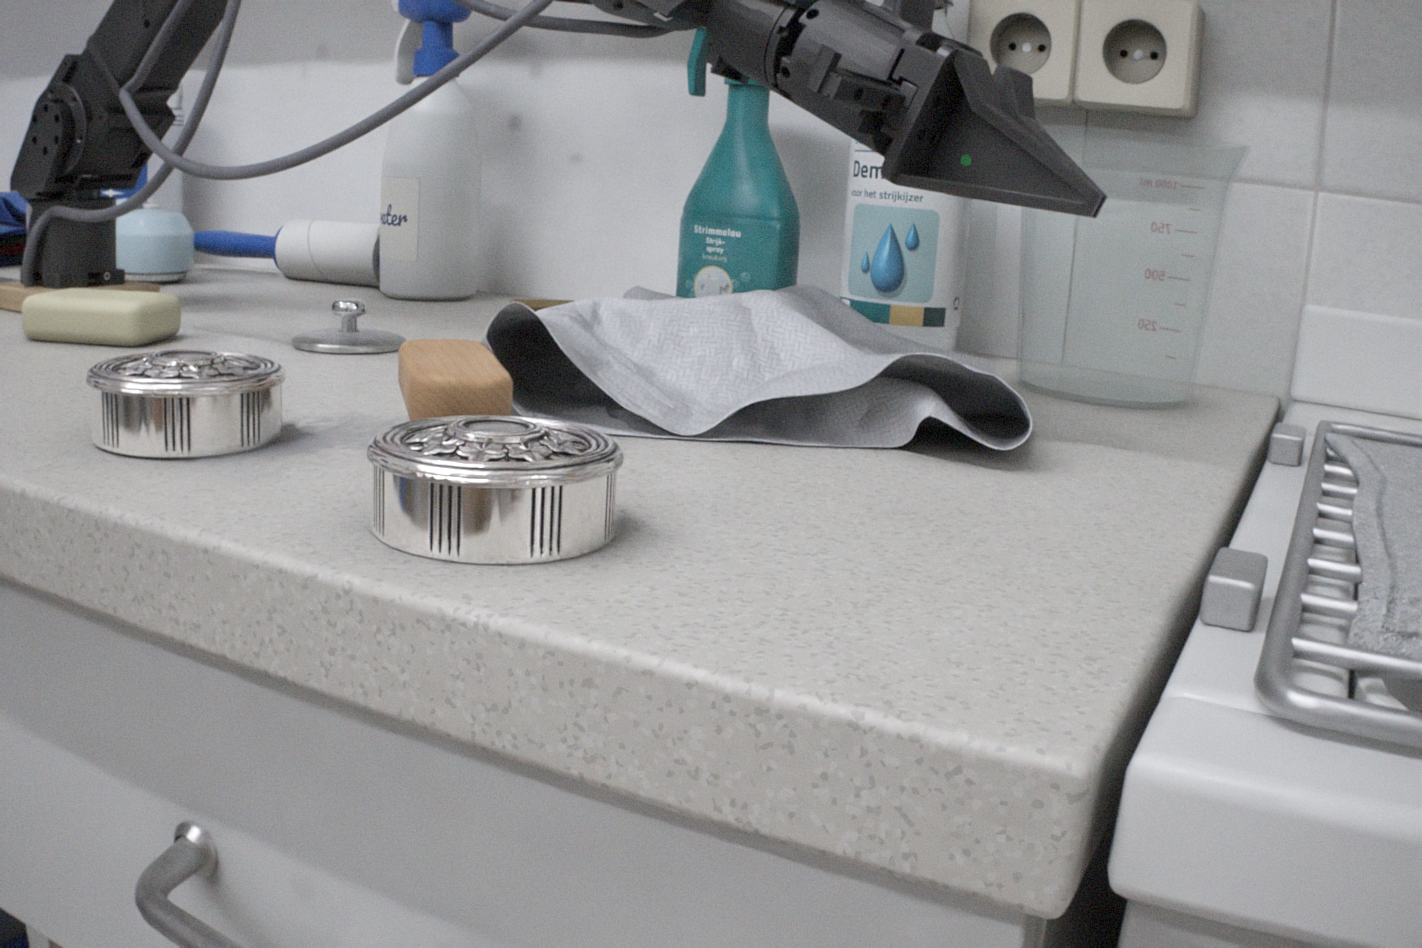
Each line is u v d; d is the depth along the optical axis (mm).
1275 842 246
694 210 837
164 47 741
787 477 476
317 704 386
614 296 992
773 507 433
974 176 528
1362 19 713
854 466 501
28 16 1267
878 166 764
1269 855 247
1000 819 262
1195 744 264
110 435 442
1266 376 784
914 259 769
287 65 1103
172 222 974
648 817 335
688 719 293
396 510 358
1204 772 253
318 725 387
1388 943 238
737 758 289
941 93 512
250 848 416
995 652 312
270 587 350
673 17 583
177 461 442
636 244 974
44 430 475
